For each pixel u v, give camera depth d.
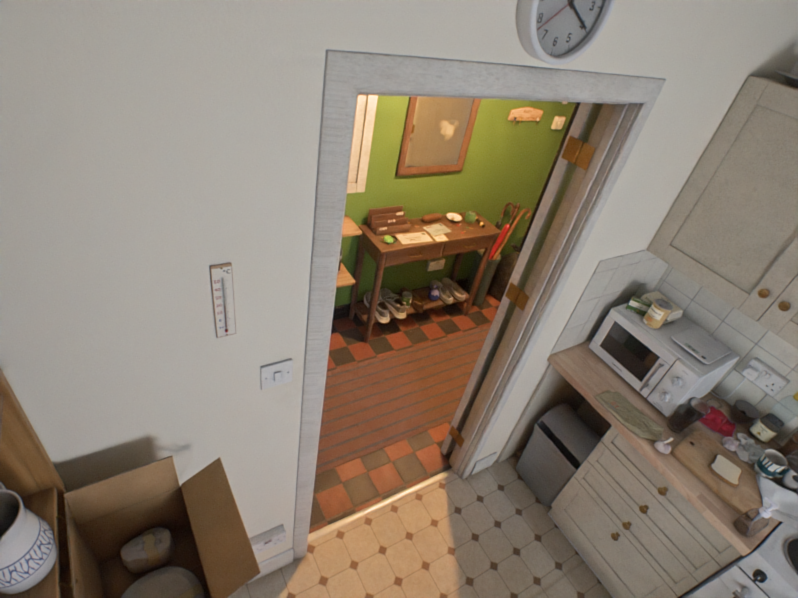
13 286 0.748
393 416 2.755
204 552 1.011
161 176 0.762
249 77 0.736
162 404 1.079
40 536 0.786
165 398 1.072
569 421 2.291
